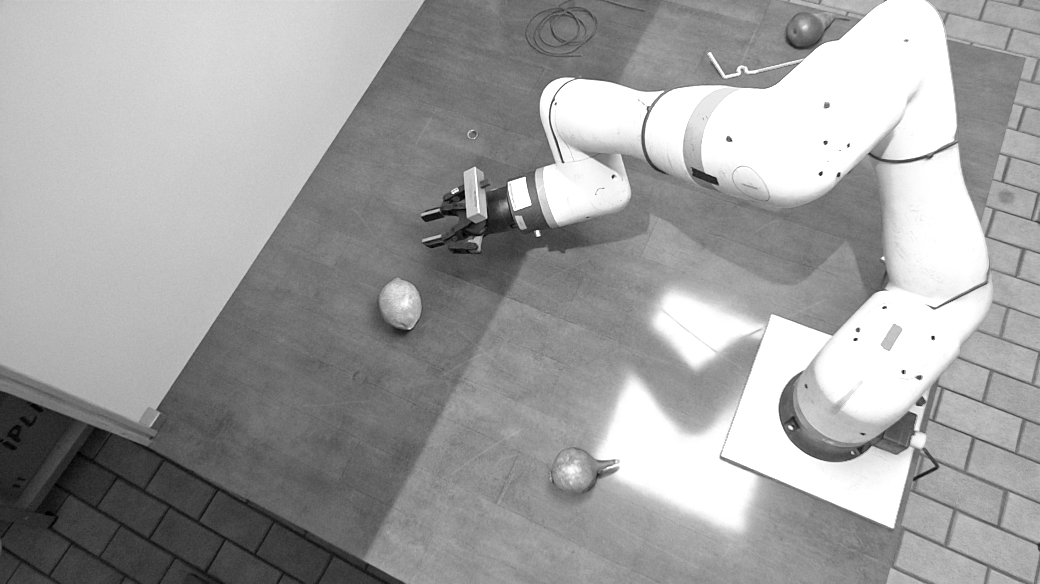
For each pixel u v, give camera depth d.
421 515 1.242
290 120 1.438
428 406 1.320
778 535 1.168
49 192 1.022
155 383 1.350
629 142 1.001
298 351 1.394
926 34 0.817
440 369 1.347
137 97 1.098
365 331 1.395
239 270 1.455
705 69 1.562
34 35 0.928
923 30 0.817
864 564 1.138
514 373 1.328
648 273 1.381
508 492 1.242
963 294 1.011
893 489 1.165
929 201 0.940
